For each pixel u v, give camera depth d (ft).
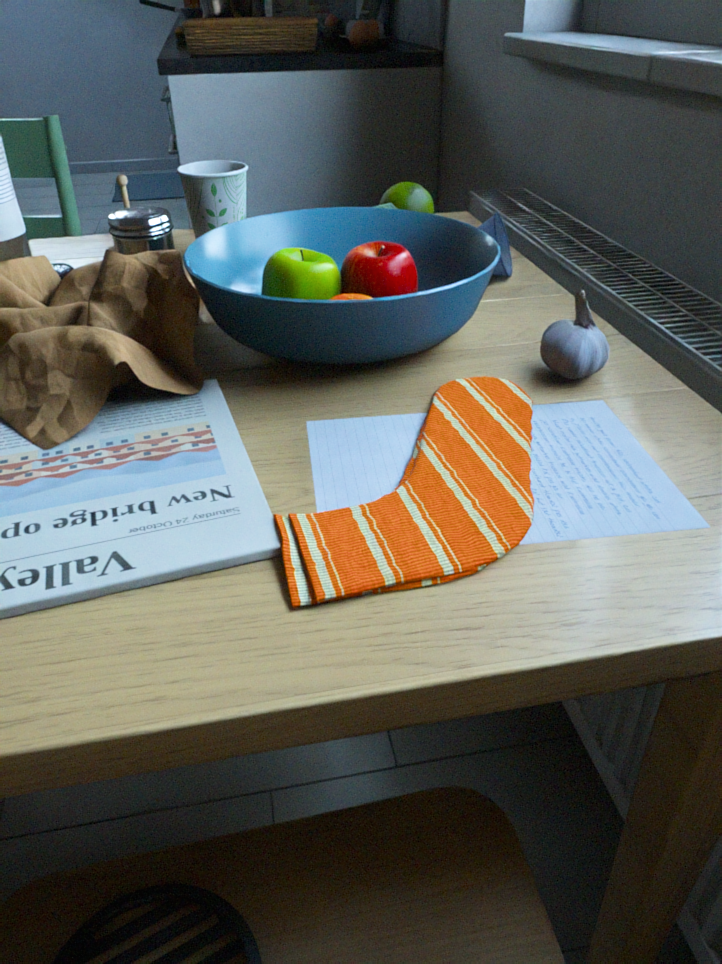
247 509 1.496
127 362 1.730
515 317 2.412
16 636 1.245
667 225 2.916
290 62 5.147
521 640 1.222
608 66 2.992
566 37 3.559
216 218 2.729
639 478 1.615
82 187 15.109
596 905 3.194
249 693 1.137
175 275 2.093
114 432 1.764
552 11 3.967
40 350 1.782
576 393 1.958
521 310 2.463
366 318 1.807
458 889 1.815
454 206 5.493
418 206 2.957
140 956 1.656
